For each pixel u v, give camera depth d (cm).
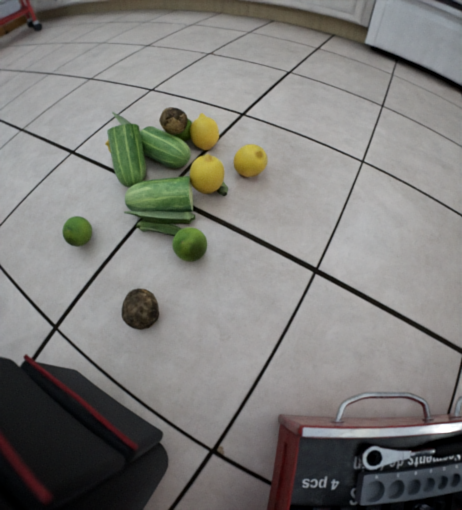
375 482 23.4
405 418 28.3
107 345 38.4
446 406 31.1
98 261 45.3
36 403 17.1
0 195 55.0
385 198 50.1
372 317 39.1
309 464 25.7
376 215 48.1
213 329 39.4
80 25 127.7
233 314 40.4
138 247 46.3
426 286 40.9
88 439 17.2
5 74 100.0
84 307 41.4
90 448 16.0
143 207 45.0
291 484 20.8
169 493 28.4
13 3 115.1
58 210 51.3
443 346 35.7
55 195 53.4
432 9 59.3
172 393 35.2
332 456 25.9
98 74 81.9
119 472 17.8
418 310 39.0
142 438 23.3
